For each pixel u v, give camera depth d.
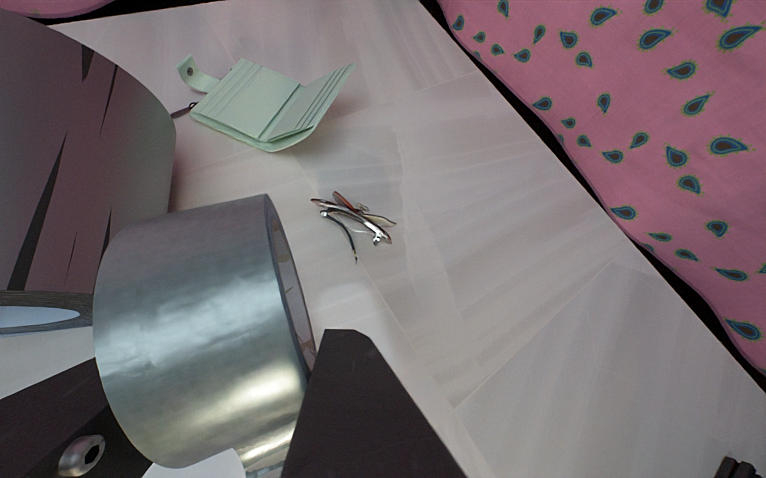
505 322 0.292
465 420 0.250
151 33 0.334
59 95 0.150
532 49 0.382
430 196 0.331
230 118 0.295
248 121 0.298
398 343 0.262
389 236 0.277
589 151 0.378
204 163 0.288
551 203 0.366
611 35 0.315
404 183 0.330
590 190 0.733
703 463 0.280
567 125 0.395
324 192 0.304
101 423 0.057
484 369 0.269
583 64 0.349
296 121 0.268
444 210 0.327
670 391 0.302
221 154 0.295
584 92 0.362
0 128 0.130
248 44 0.359
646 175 0.330
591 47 0.334
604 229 0.369
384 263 0.288
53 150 0.142
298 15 0.398
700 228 0.314
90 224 0.147
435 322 0.276
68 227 0.139
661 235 0.345
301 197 0.296
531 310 0.303
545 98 0.404
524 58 0.396
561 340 0.297
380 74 0.389
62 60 0.156
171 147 0.225
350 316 0.262
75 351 0.211
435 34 0.448
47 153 0.140
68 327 0.210
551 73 0.380
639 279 0.350
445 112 0.388
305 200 0.296
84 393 0.061
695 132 0.283
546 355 0.288
